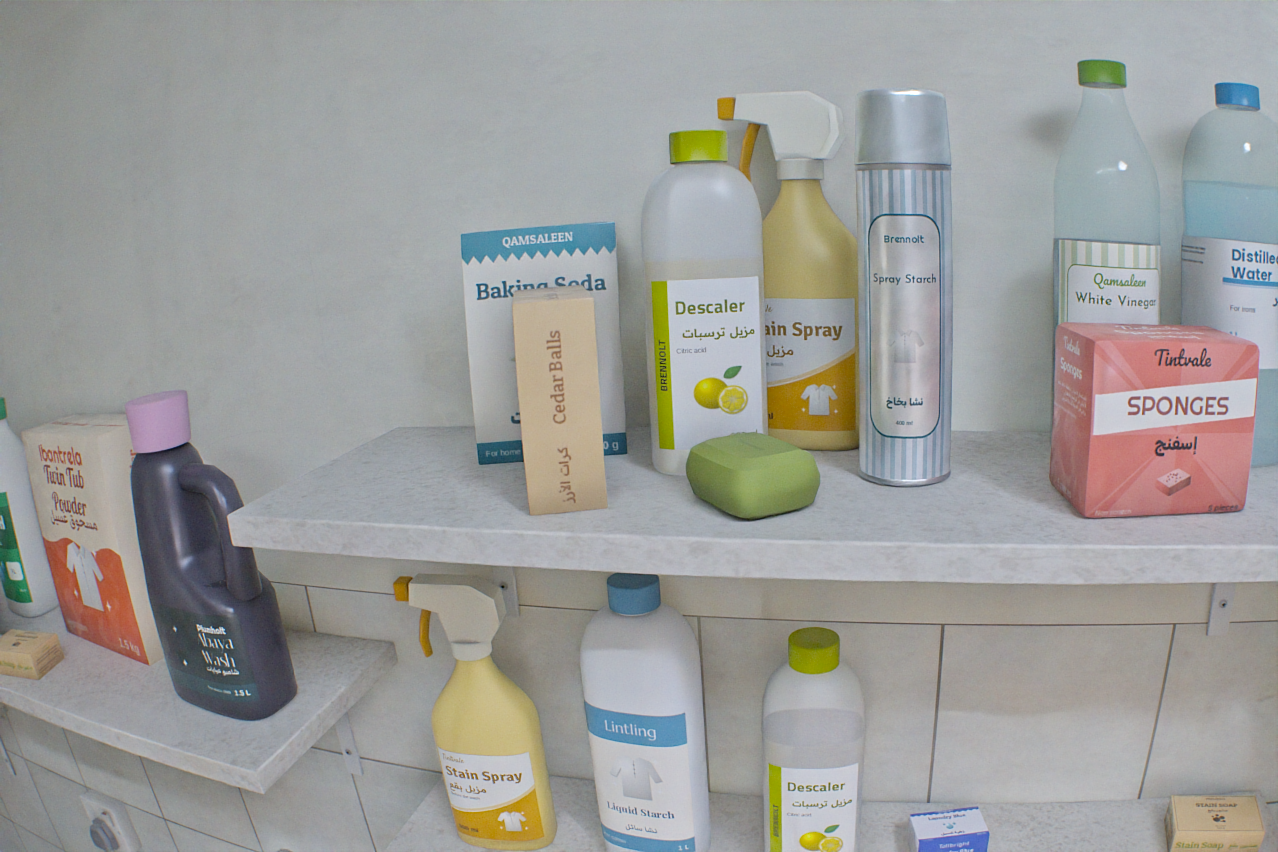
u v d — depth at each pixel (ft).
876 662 2.427
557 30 2.092
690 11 2.029
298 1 2.163
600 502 1.700
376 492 1.856
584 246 1.939
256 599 2.157
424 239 2.308
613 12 2.057
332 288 2.395
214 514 2.209
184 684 2.186
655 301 1.796
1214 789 2.368
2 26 2.343
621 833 2.258
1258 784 2.339
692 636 2.170
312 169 2.304
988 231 2.066
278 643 2.232
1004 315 2.116
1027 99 1.956
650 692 2.102
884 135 1.595
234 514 1.730
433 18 2.127
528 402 1.620
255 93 2.265
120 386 2.647
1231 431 1.489
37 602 2.700
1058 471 1.679
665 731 2.130
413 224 2.301
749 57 2.041
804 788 2.084
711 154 1.742
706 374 1.826
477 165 2.227
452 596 2.162
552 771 2.725
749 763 2.588
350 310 2.404
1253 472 1.781
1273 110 1.831
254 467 2.616
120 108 2.354
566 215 2.228
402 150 2.247
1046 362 2.129
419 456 2.135
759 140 2.098
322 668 2.497
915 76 1.989
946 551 1.479
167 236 2.450
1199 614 2.231
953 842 2.211
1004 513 1.606
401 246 2.325
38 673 2.251
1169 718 2.329
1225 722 2.303
